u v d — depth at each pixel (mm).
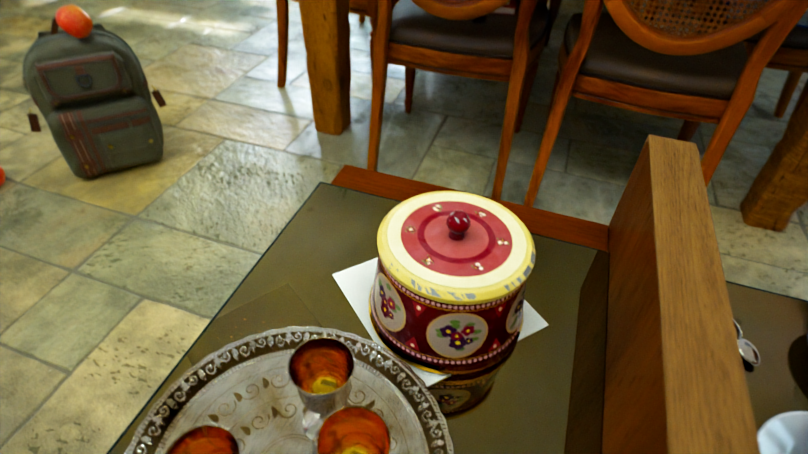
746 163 1664
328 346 387
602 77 1168
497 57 1249
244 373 462
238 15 2692
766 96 2055
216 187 1514
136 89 1461
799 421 418
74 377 1019
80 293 1190
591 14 1067
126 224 1384
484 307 413
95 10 2731
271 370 465
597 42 1222
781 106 1884
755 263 1302
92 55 1331
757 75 1022
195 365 452
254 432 420
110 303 1168
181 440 324
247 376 460
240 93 1986
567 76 1183
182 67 2170
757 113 1940
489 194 1507
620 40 1227
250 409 435
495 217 468
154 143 1541
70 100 1369
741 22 972
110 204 1446
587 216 1437
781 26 949
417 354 457
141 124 1484
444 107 1919
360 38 2450
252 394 446
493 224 461
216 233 1358
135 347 1077
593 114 1905
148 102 1532
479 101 1963
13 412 960
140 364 1045
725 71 1112
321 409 370
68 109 1394
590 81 1188
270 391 449
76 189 1499
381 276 455
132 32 2483
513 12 1345
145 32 2484
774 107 1977
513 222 463
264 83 2057
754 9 951
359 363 471
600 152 1697
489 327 432
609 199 1499
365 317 515
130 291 1199
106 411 965
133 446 395
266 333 480
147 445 399
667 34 1040
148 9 2751
